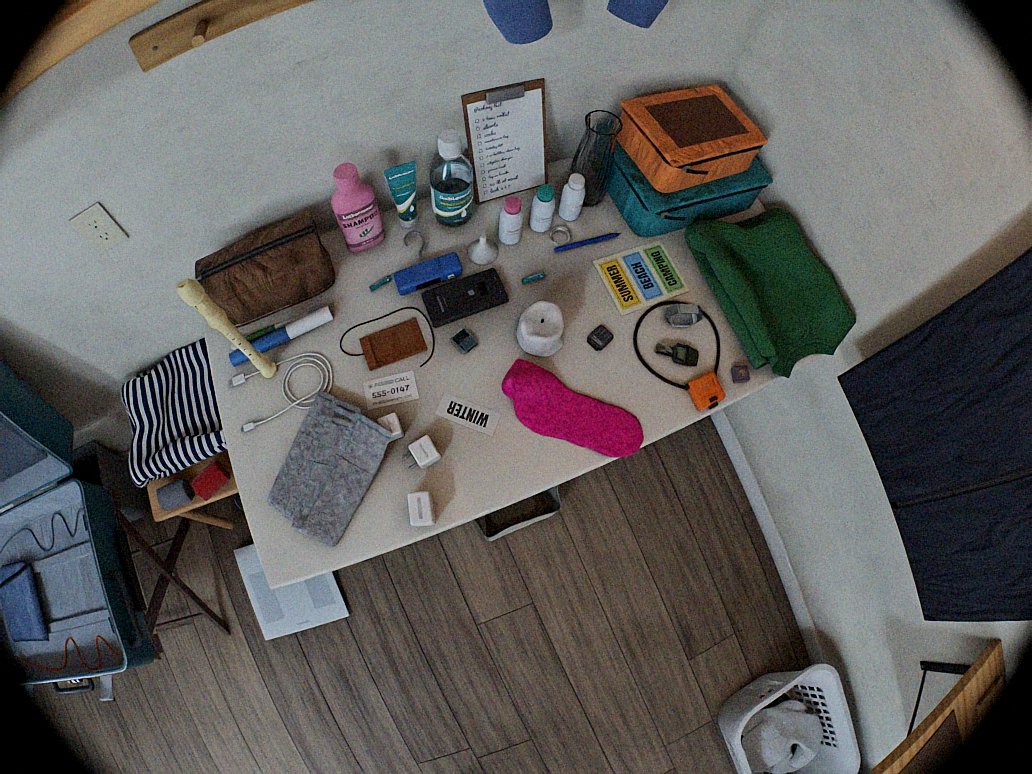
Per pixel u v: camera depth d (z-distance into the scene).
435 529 0.792
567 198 0.929
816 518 1.247
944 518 0.663
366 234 0.900
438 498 0.809
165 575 1.134
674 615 1.445
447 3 0.606
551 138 1.001
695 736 1.305
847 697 1.204
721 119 0.877
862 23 0.577
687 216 0.964
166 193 0.679
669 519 1.544
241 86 0.583
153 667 1.240
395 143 0.845
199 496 1.001
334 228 0.987
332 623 1.375
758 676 1.377
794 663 1.391
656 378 0.897
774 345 0.861
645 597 1.461
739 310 0.890
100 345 0.902
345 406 0.826
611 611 1.443
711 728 1.315
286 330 0.855
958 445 0.615
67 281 0.692
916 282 0.727
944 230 0.622
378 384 0.861
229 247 0.803
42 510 0.886
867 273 0.844
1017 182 0.437
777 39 0.784
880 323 0.852
